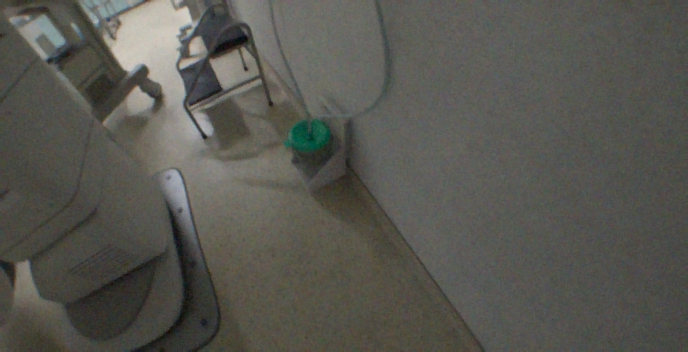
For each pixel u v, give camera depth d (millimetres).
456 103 351
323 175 905
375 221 919
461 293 611
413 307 751
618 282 190
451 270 612
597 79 151
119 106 1407
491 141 323
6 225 268
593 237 215
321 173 887
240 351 671
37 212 314
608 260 200
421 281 796
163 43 1954
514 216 339
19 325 570
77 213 398
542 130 238
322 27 600
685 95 85
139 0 3391
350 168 980
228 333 701
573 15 141
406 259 839
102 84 998
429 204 574
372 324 726
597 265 217
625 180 159
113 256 547
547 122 227
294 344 692
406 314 739
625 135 146
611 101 147
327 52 656
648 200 140
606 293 209
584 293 245
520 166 292
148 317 627
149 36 2166
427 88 393
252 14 1216
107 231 476
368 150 750
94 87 951
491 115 301
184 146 1140
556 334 316
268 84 1381
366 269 825
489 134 321
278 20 879
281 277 811
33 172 274
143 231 615
